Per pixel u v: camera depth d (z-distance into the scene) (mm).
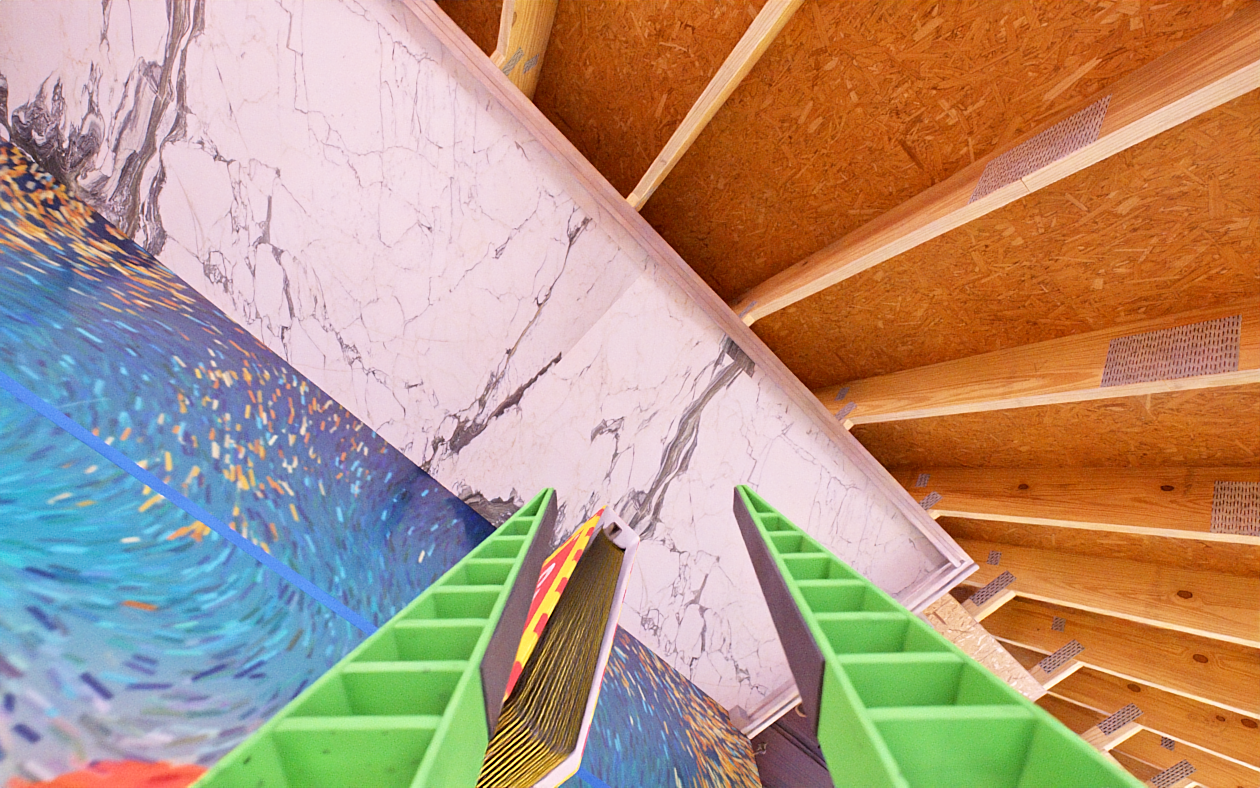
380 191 674
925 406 1549
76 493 417
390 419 767
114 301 590
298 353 737
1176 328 1094
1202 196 946
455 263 702
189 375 591
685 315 726
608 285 713
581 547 386
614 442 782
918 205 1204
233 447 563
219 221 683
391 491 701
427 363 743
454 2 1709
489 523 817
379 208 680
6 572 351
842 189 1380
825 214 1475
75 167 663
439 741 75
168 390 555
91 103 641
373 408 762
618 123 1686
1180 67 770
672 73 1418
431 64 632
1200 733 2174
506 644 107
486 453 785
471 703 88
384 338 732
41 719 313
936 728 79
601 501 811
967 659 90
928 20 988
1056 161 857
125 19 615
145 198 674
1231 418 1229
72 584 372
